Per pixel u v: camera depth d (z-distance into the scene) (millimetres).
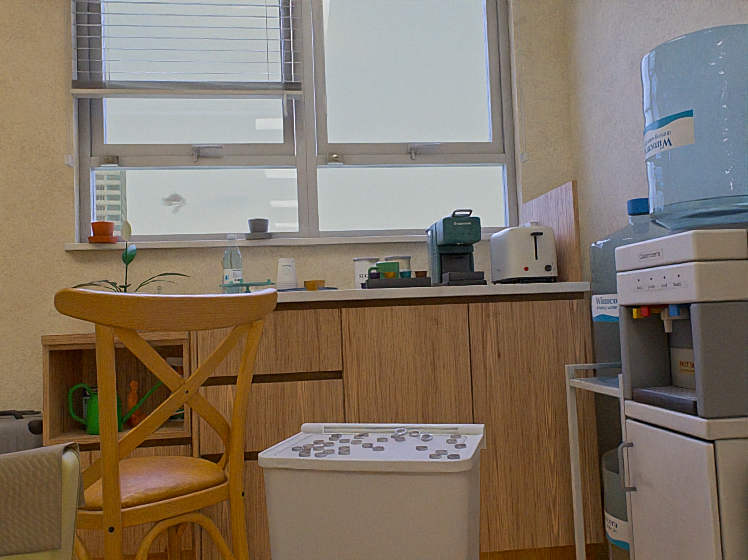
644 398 1442
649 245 1397
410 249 2517
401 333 1949
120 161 2458
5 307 2325
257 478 1873
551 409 1991
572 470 1850
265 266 2445
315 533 1173
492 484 1955
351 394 1920
